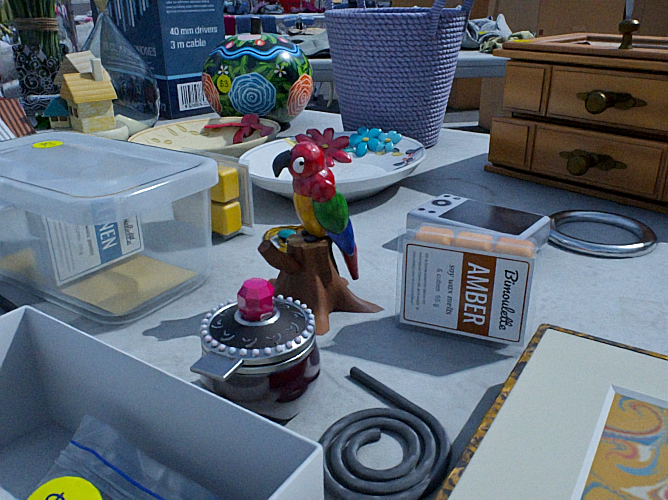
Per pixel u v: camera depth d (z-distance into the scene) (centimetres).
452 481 17.0
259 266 36.1
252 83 64.0
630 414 19.8
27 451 20.7
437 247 26.9
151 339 28.7
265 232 41.0
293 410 22.8
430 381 25.5
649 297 32.1
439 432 22.1
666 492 16.8
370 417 23.1
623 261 36.3
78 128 52.9
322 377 25.8
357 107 58.6
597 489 16.9
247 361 21.2
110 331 29.4
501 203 46.0
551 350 23.0
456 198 40.5
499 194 47.9
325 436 21.9
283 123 69.4
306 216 29.2
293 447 15.0
